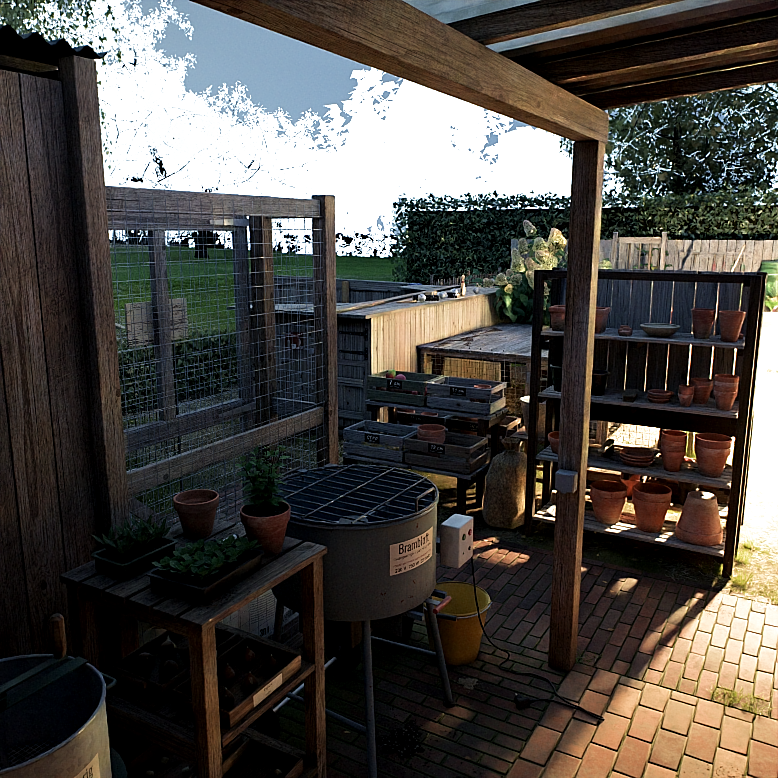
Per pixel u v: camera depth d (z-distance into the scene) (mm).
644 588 3633
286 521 2019
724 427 3964
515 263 7953
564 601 2887
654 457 4106
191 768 2172
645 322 4040
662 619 3341
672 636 3198
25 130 1859
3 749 1433
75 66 1905
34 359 1944
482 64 1666
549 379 4325
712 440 3854
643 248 14195
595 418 4310
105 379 2086
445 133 38318
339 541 2194
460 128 42077
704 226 15111
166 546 1983
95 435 2121
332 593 2231
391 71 1456
